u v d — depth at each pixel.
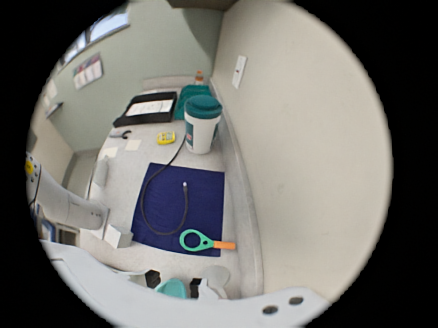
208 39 0.424
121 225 0.242
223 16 0.247
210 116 0.272
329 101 0.058
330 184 0.071
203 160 0.401
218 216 0.307
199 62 0.588
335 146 0.063
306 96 0.088
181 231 0.271
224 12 0.213
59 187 0.086
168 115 0.453
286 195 0.143
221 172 0.385
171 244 0.247
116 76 0.500
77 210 0.127
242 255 0.225
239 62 0.241
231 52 0.294
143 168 0.352
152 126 0.465
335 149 0.064
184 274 0.205
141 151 0.387
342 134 0.052
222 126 0.429
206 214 0.306
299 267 0.079
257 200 0.227
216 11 0.209
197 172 0.373
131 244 0.221
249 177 0.268
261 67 0.162
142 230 0.251
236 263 0.236
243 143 0.298
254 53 0.166
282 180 0.155
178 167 0.373
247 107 0.258
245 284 0.173
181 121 0.502
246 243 0.216
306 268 0.067
